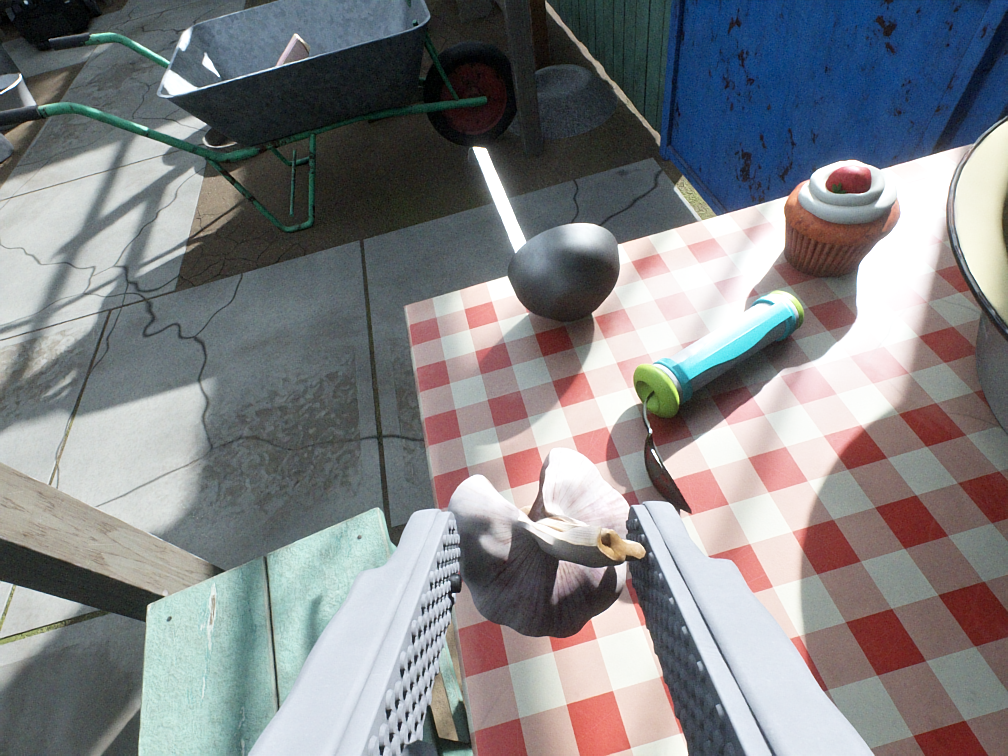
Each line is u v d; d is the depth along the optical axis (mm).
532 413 368
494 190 521
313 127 1659
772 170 1210
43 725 1019
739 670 76
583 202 1717
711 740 76
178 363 1573
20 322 1831
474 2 2749
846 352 356
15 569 655
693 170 1589
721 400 350
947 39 737
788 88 1081
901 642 255
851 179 348
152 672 612
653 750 246
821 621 266
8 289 1970
